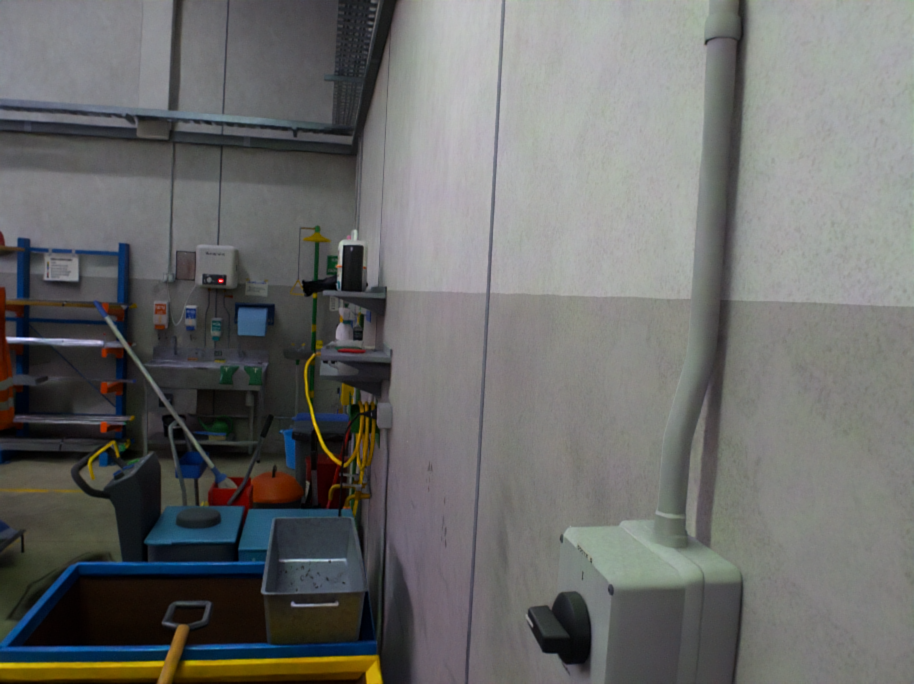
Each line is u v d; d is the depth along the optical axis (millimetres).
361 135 5767
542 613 484
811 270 390
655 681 435
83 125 6397
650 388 581
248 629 2340
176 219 6678
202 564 2284
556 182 840
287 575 2225
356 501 3382
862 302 351
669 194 560
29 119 6357
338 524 2381
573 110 789
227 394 6897
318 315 7002
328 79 4809
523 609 904
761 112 440
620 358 642
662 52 578
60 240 6495
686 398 473
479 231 1252
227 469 6281
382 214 3443
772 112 429
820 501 375
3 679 1586
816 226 387
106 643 2255
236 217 6780
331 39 6811
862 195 353
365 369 2733
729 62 457
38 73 6339
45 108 6061
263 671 1700
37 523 4596
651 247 588
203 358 6812
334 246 6978
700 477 498
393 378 2624
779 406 414
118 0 6417
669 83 564
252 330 6624
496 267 1119
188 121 6402
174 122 6603
